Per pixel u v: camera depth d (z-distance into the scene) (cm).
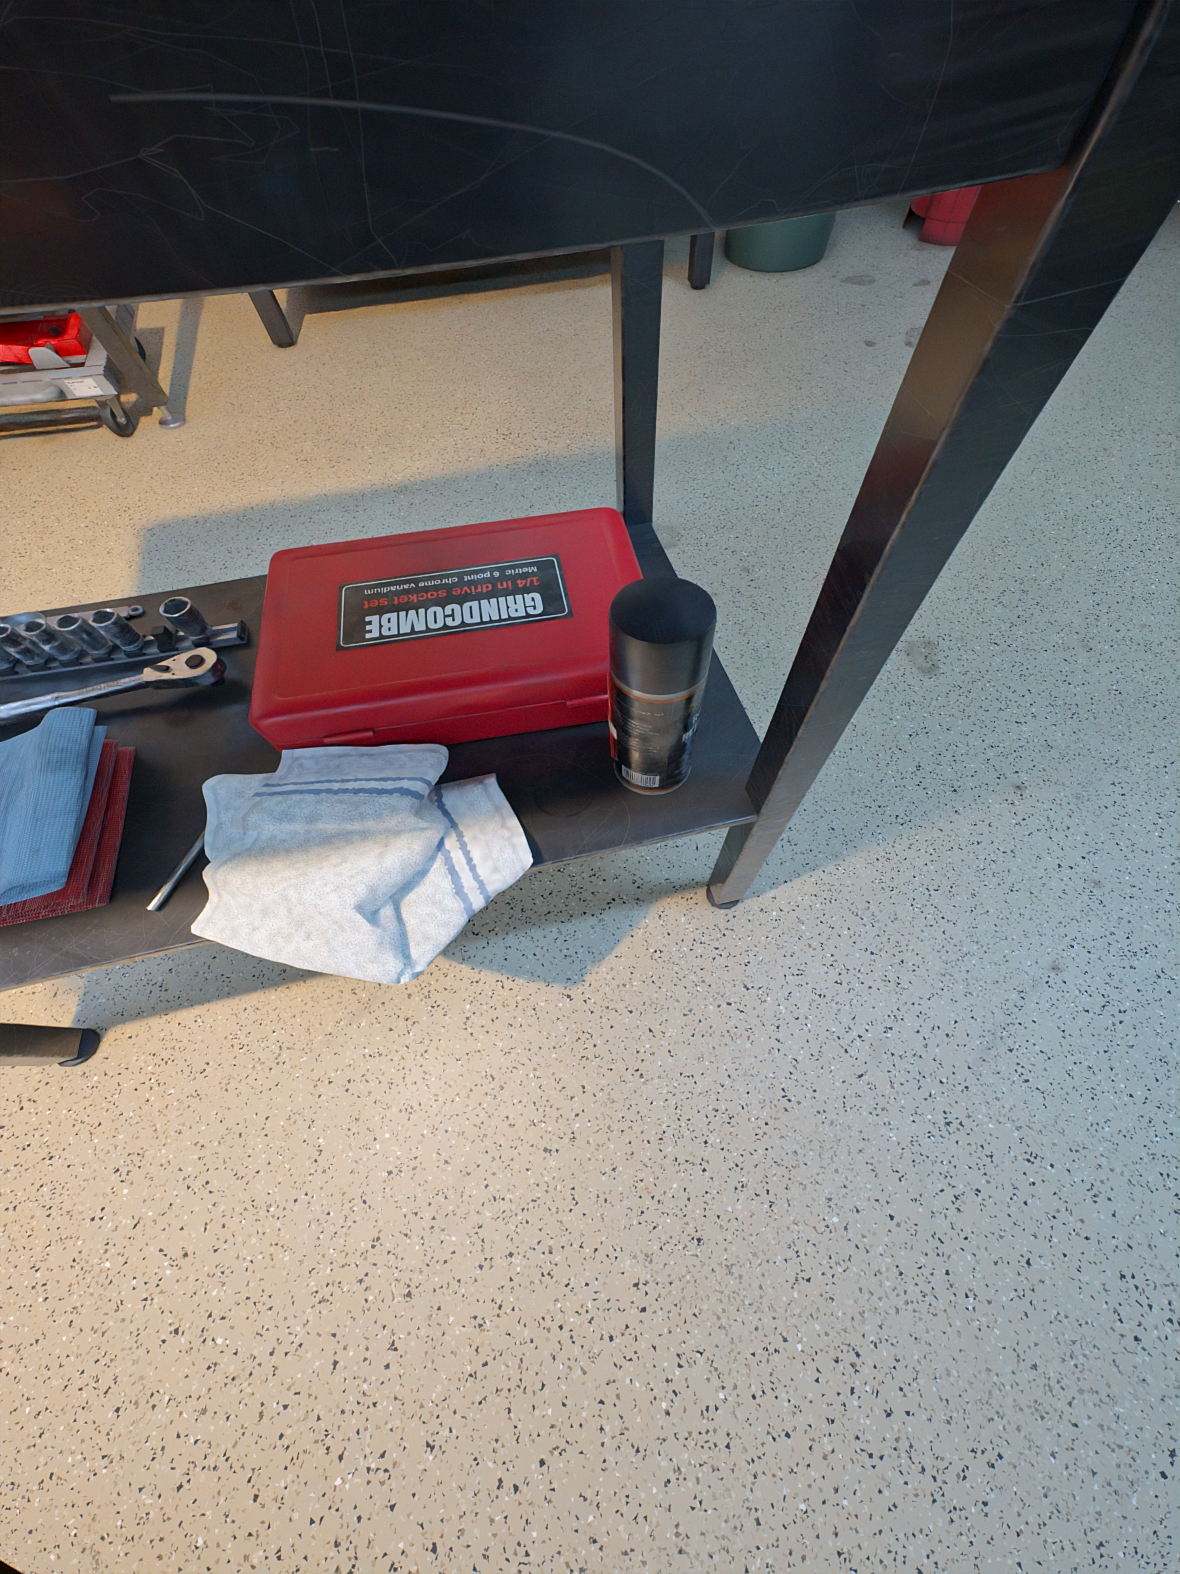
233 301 168.7
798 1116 64.6
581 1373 55.1
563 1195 61.7
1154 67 13.6
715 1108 65.2
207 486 126.2
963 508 23.7
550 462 127.0
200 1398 55.4
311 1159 64.0
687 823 50.2
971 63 13.2
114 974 74.7
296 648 51.2
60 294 13.0
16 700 59.2
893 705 92.0
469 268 176.2
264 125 11.6
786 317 155.7
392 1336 56.8
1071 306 17.7
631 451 61.7
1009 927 74.2
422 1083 67.4
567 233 13.8
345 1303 58.1
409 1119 65.6
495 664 49.6
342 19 10.8
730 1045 68.4
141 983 74.0
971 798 83.4
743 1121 64.5
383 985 73.0
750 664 97.0
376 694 48.2
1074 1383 54.2
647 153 13.1
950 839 80.4
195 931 46.1
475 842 48.9
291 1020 71.2
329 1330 57.2
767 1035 68.8
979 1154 62.4
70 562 114.8
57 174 11.6
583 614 52.2
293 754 50.5
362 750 50.7
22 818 46.2
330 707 47.8
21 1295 59.6
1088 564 106.2
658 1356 55.5
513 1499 51.6
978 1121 63.9
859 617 28.6
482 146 12.4
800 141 13.5
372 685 48.8
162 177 11.9
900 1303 56.8
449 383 144.6
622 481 64.8
